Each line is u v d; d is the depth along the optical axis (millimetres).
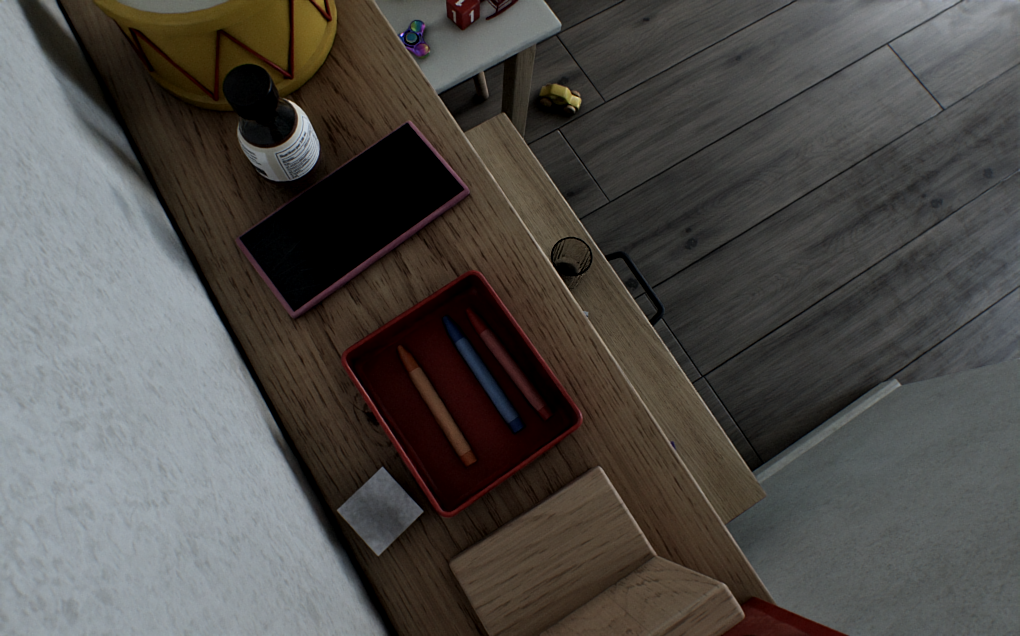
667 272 1638
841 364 1589
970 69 1806
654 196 1688
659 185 1696
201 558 221
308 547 342
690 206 1684
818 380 1578
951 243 1674
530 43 1204
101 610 156
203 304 421
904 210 1694
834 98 1772
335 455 423
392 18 1201
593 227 1664
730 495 1060
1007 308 1633
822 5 1847
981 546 667
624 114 1745
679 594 305
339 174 461
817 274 1645
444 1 1212
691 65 1787
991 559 634
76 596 150
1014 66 1813
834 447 1354
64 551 155
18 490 151
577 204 1678
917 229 1681
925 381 1403
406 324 432
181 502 230
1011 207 1703
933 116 1765
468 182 472
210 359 366
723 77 1780
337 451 424
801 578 860
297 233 450
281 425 439
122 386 237
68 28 495
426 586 405
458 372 434
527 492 420
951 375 1324
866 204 1696
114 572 169
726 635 376
